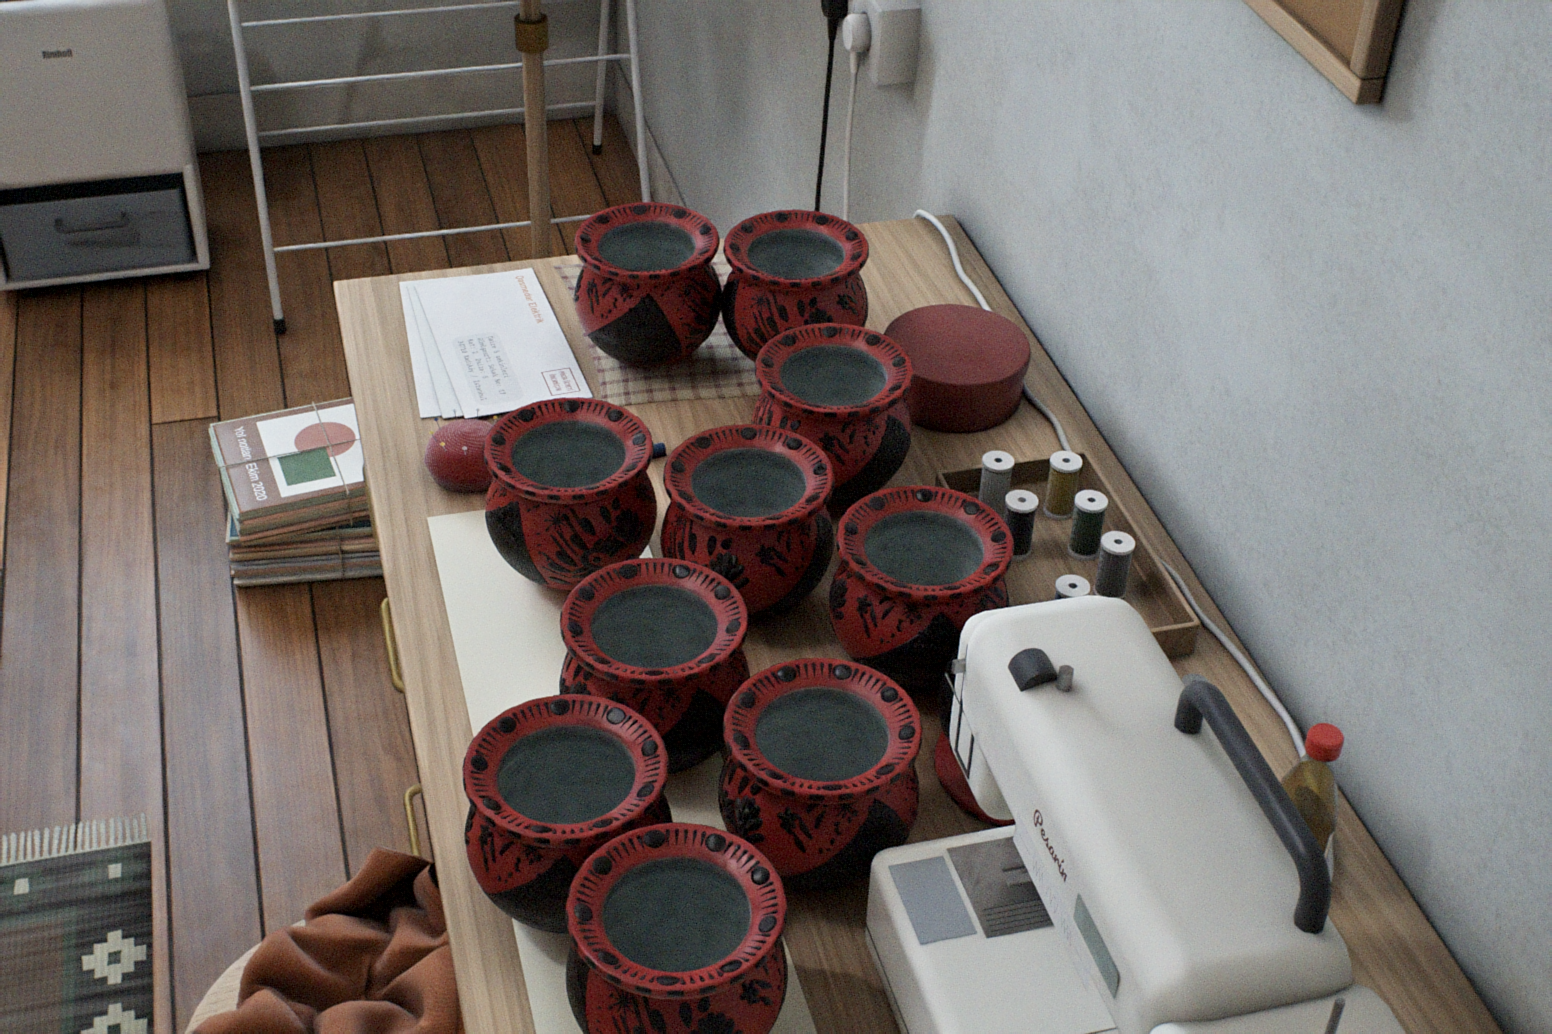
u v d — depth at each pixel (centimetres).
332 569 264.2
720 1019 108.6
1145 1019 88.1
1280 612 141.4
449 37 357.0
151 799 232.9
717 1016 108.5
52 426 290.5
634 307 165.6
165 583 263.5
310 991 151.7
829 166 239.0
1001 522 138.7
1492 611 115.6
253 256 330.0
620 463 150.8
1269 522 141.1
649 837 114.4
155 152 306.0
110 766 236.9
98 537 270.7
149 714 244.0
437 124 366.0
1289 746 138.3
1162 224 151.4
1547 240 105.7
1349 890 128.0
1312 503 134.7
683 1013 108.0
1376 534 127.1
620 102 367.7
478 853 118.7
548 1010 118.4
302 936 154.0
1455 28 111.1
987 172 186.7
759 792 121.2
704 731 128.6
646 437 145.1
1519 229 108.0
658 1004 108.0
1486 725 117.8
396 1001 151.8
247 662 251.9
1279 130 132.0
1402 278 120.0
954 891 115.1
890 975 116.7
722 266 186.8
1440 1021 120.0
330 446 264.7
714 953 119.4
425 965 149.6
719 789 125.0
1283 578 140.2
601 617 133.5
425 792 132.5
